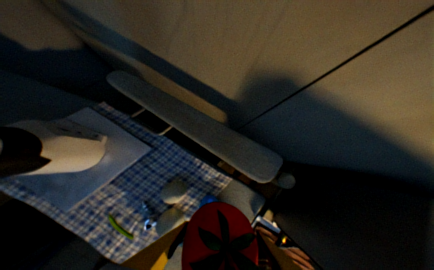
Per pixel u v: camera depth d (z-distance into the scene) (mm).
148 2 158
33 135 180
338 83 123
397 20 74
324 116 169
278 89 171
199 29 153
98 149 269
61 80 520
